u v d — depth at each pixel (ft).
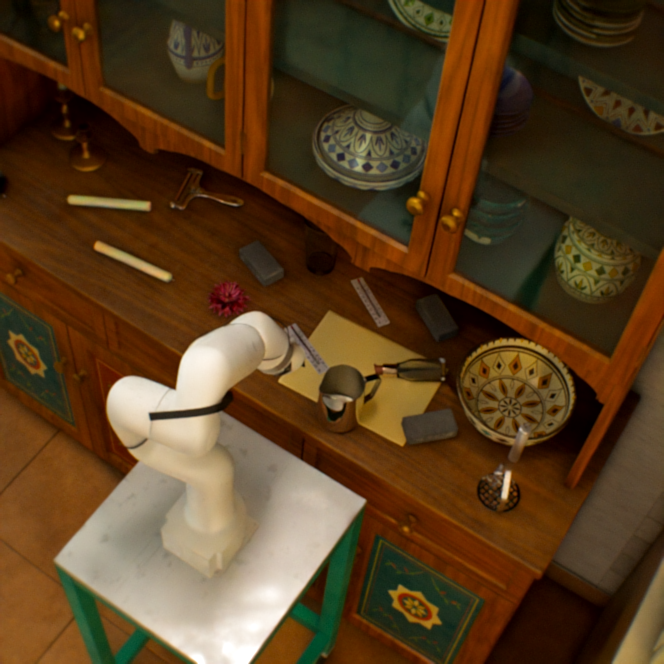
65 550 6.031
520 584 6.520
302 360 5.843
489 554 6.518
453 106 4.857
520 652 8.812
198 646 5.760
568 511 6.411
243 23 5.267
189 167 7.898
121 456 9.035
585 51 4.259
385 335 7.105
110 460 9.201
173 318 7.043
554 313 5.473
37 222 7.453
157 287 7.188
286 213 7.694
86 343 7.806
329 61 5.476
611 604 8.567
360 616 8.405
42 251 7.296
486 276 5.800
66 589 6.298
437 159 5.152
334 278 7.364
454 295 5.896
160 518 6.216
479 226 5.684
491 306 5.663
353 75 5.423
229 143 6.004
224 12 5.666
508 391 6.870
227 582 6.010
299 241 7.541
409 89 5.392
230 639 5.803
